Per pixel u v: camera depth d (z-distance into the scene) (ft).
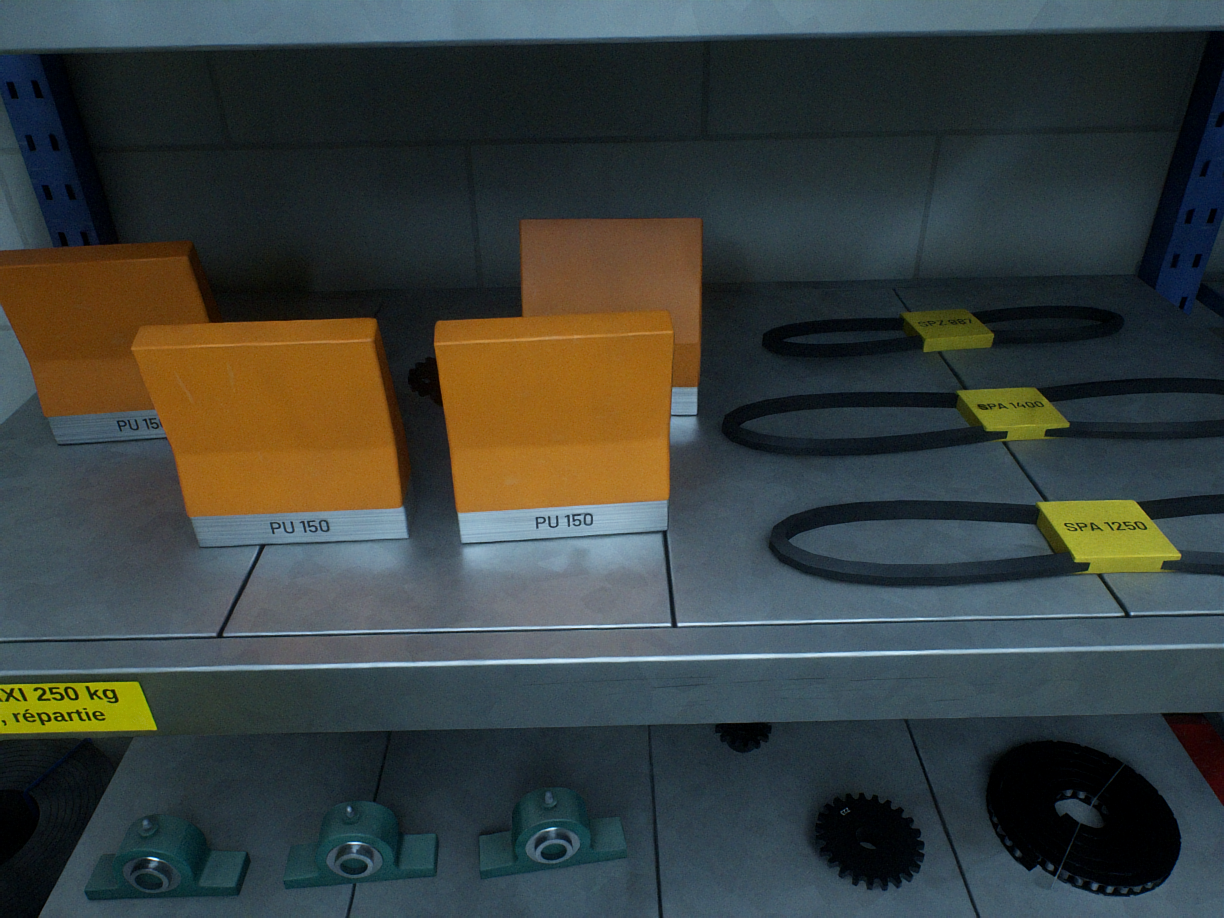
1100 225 3.410
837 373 2.846
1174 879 2.828
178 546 2.159
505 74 3.103
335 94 3.129
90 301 2.340
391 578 2.049
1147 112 3.200
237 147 3.216
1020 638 1.861
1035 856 2.846
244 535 2.137
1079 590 1.979
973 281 3.462
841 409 2.657
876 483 2.335
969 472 2.370
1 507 2.306
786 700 1.897
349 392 1.946
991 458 2.425
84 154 3.167
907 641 1.859
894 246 3.441
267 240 3.393
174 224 3.356
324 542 2.164
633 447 2.057
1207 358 2.889
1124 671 1.868
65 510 2.290
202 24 1.214
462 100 3.145
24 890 3.717
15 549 2.160
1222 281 3.432
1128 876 2.779
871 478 2.354
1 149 3.208
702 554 2.104
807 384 2.789
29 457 2.505
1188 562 1.997
